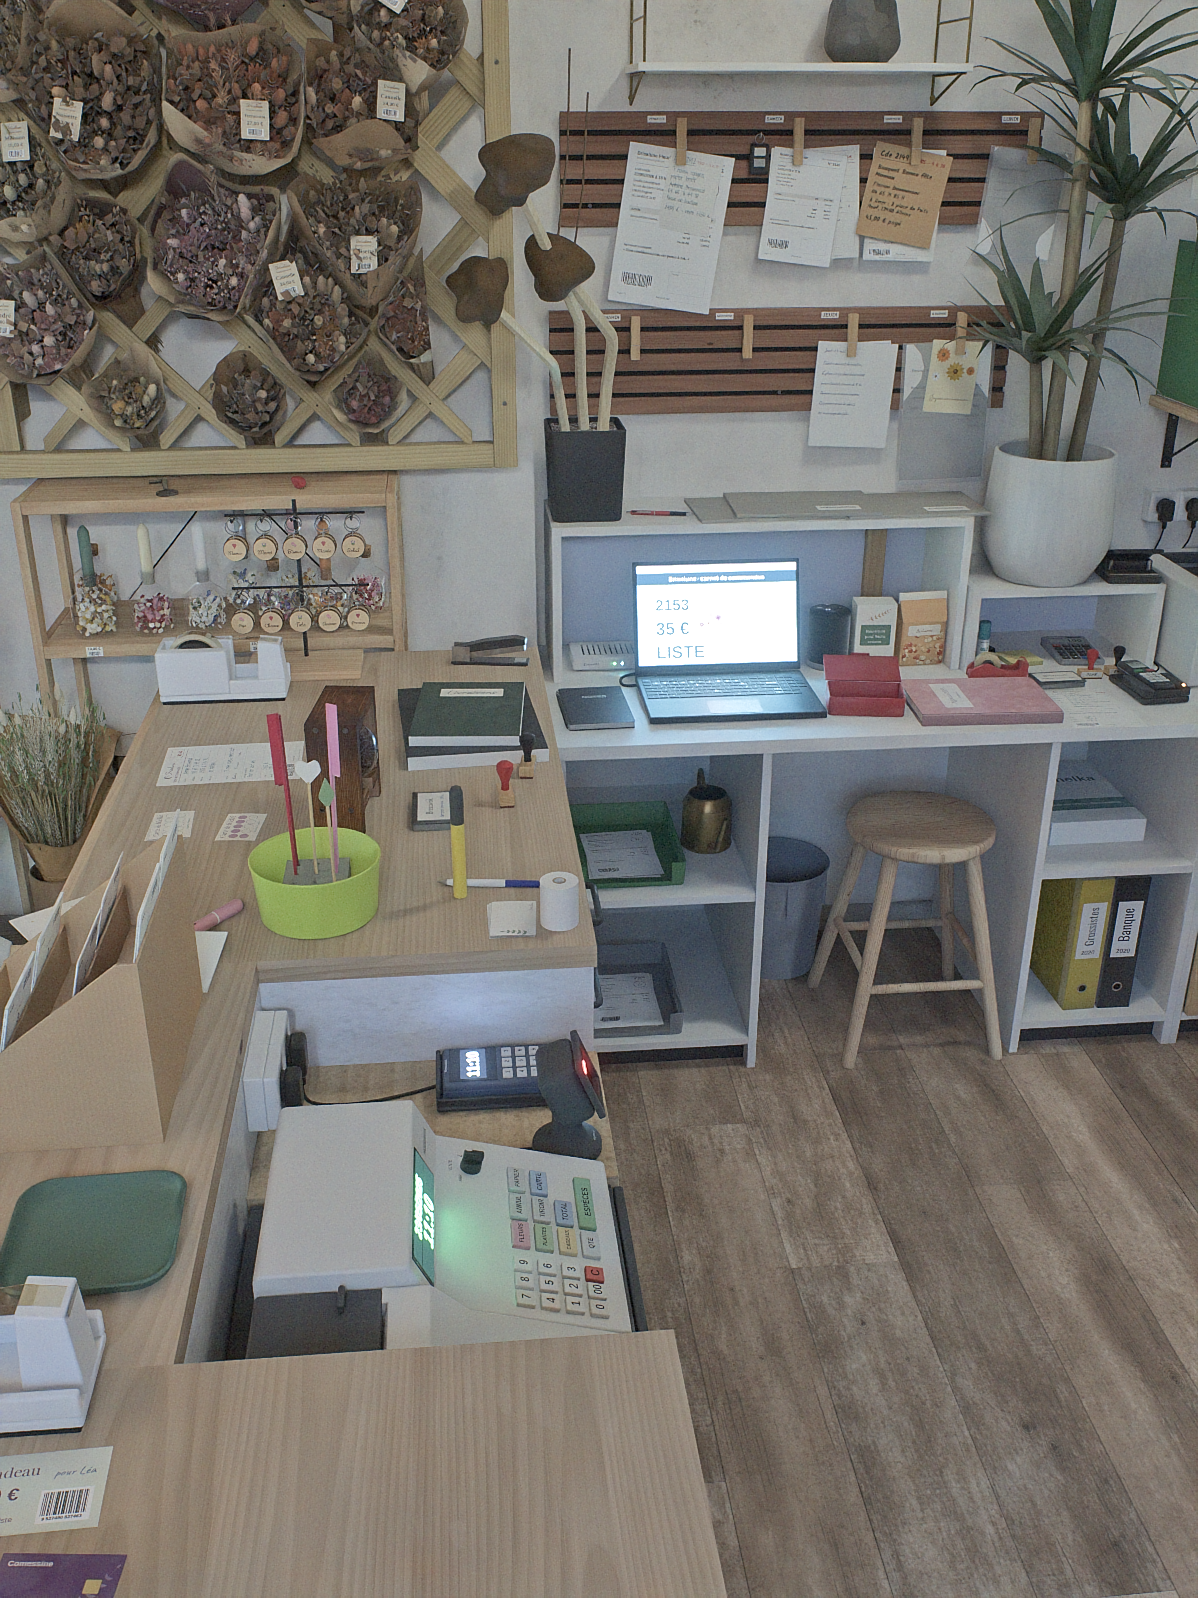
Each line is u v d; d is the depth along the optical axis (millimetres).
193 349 2825
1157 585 3105
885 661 3052
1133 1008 3232
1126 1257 2636
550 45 2826
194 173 2458
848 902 3324
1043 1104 3047
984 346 3079
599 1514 1044
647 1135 2957
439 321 2846
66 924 1613
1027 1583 2048
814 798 3553
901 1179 2832
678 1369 1166
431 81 2411
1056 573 3052
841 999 3412
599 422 2962
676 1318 2505
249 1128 1609
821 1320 2500
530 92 2857
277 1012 1703
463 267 2583
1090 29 2612
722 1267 2616
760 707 2925
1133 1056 3202
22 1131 1404
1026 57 2913
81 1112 1401
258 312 2560
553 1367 1168
